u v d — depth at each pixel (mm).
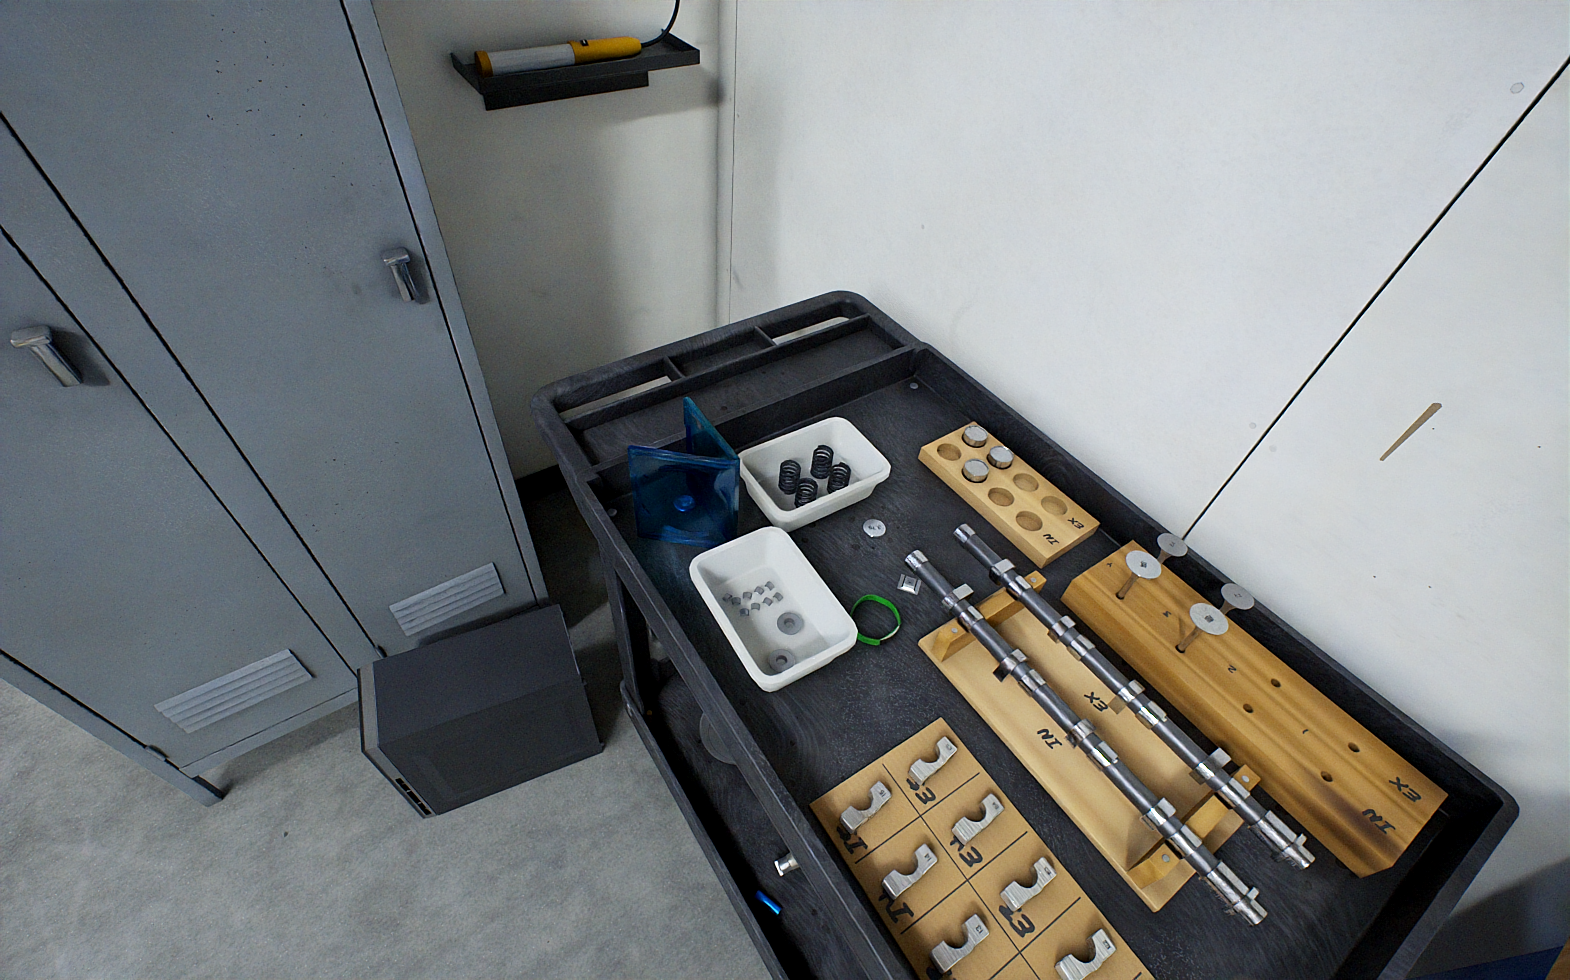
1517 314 621
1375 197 670
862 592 933
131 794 1429
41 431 846
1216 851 735
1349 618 834
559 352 1751
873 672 854
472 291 1520
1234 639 863
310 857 1368
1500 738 753
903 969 648
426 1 1154
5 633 977
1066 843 731
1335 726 792
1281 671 836
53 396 830
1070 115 889
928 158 1111
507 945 1289
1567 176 569
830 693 832
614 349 1842
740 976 1278
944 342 1240
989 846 721
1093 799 752
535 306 1630
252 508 1058
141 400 889
